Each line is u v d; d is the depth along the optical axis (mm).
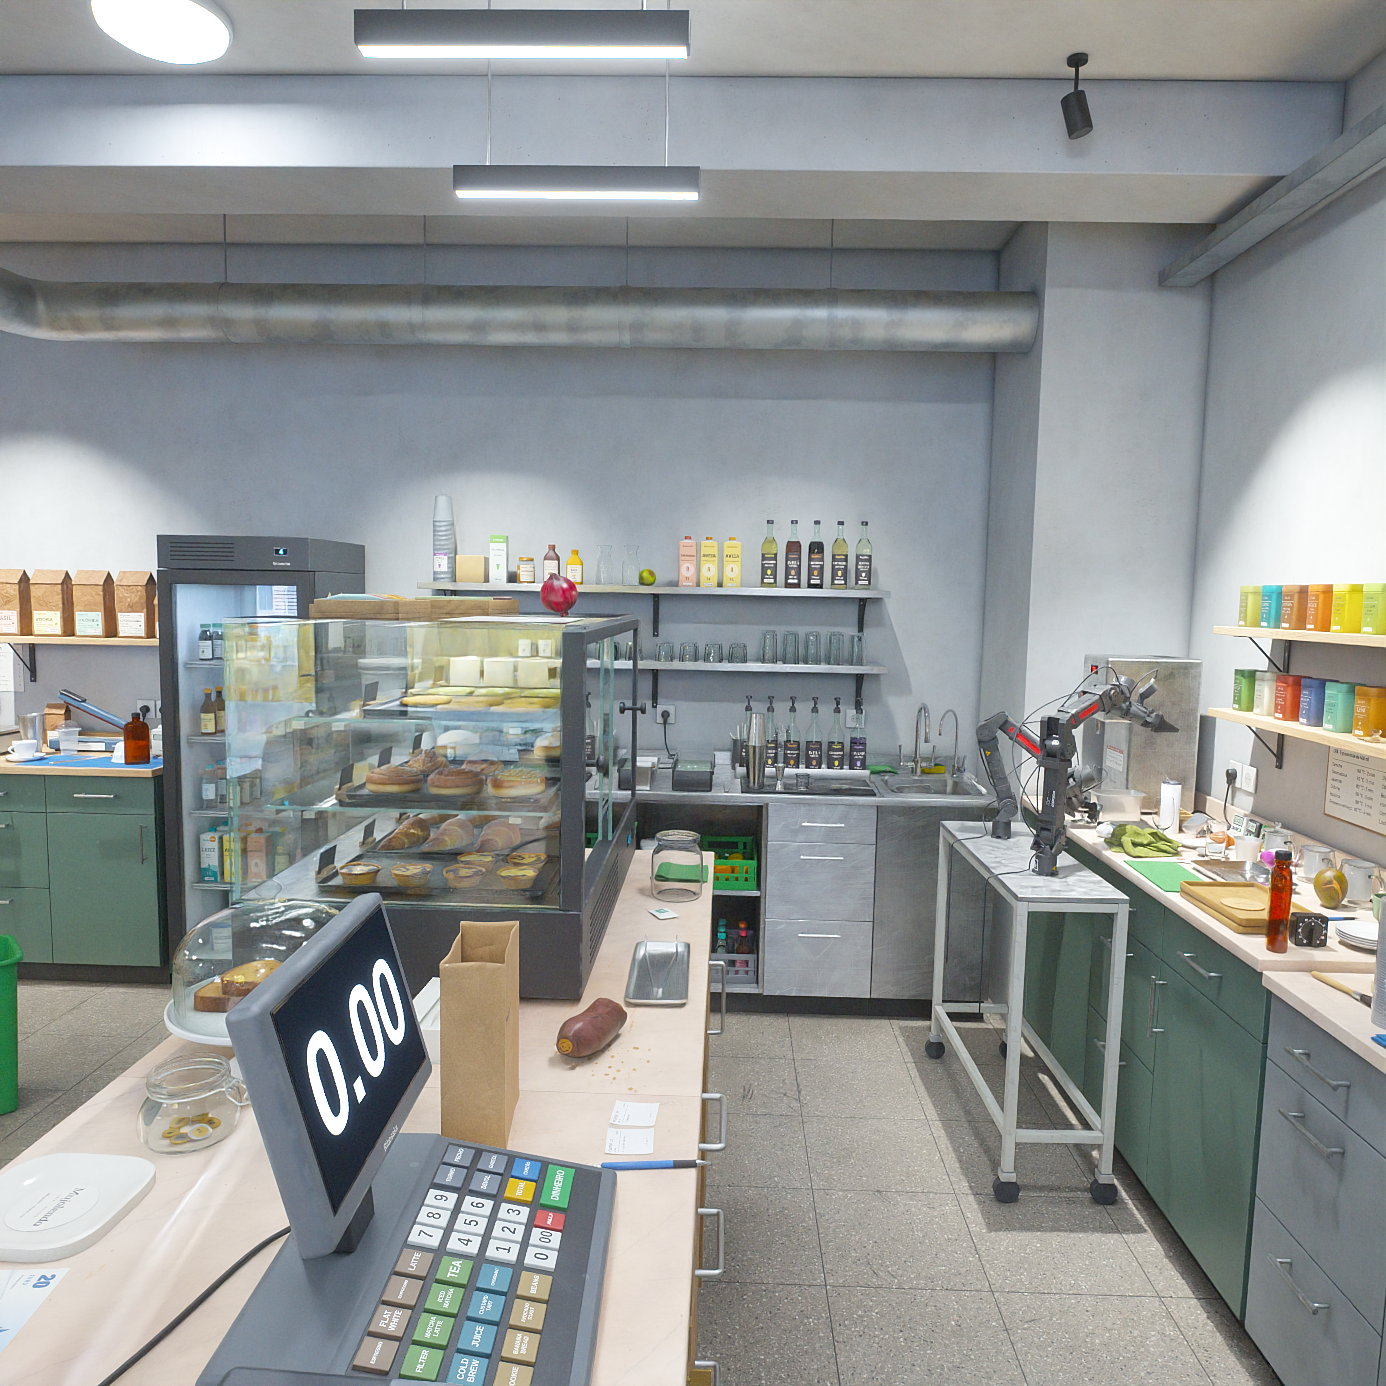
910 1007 3998
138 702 4583
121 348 4440
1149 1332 2285
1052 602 3762
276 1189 1118
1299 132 2864
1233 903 2381
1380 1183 1729
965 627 4454
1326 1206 1881
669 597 4478
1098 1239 2618
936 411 4368
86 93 2948
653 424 4407
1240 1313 2183
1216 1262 2289
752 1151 3008
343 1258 906
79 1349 876
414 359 4409
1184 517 3718
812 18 2598
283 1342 802
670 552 4459
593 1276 946
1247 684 3094
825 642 4478
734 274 4336
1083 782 3237
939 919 3585
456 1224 972
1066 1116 3246
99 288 3838
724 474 4419
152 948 4097
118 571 4537
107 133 2958
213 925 4136
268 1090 768
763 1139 3076
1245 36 2634
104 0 2494
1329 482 2896
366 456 4456
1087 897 2683
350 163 2947
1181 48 2699
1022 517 3884
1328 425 2907
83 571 4406
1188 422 3685
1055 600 3761
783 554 4446
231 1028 764
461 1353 822
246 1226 1052
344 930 954
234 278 4397
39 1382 839
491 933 1309
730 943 4291
